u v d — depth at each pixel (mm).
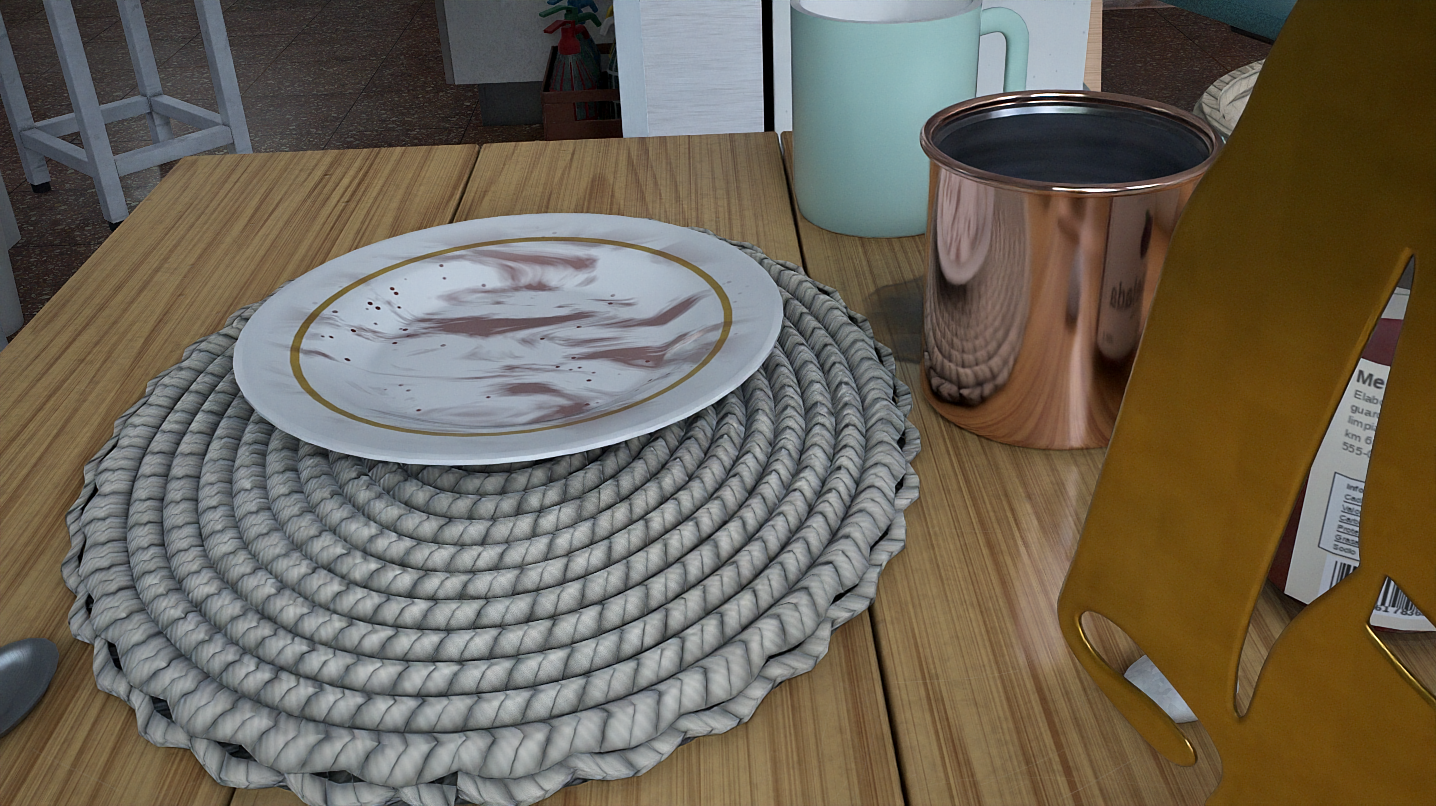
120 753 333
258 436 444
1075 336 415
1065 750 324
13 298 2243
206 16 2620
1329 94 133
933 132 441
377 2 4200
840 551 378
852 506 402
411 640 351
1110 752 323
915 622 367
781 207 629
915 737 329
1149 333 162
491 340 490
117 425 460
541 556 385
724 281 500
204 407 462
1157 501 169
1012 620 366
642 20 1814
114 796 321
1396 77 127
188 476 426
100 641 360
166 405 467
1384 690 149
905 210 584
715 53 1839
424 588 373
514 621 362
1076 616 190
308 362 460
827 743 328
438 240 541
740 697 334
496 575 375
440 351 484
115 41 3892
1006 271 412
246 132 2759
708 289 499
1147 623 178
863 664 353
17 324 2260
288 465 428
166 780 325
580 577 377
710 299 492
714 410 454
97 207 2744
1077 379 422
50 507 430
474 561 383
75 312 556
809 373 468
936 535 401
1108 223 396
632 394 442
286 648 350
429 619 361
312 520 402
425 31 3874
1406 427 137
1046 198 395
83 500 421
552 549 386
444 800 308
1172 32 3605
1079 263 403
